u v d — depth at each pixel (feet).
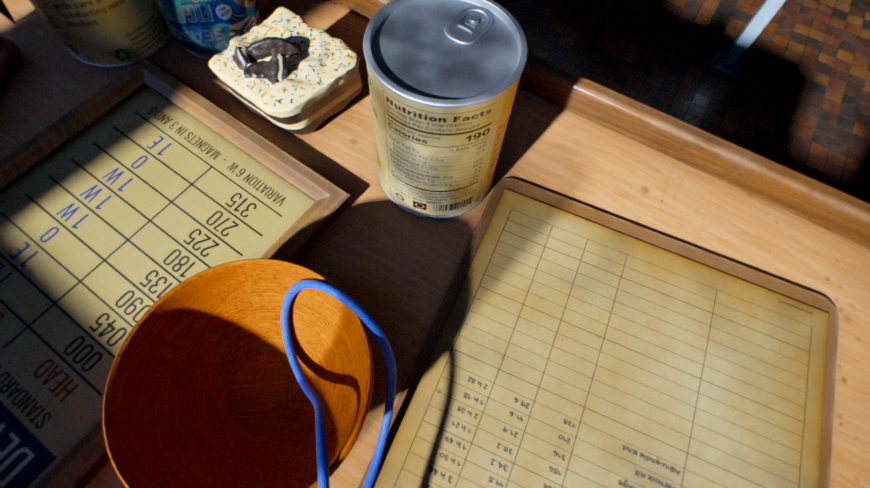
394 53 0.771
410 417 0.841
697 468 0.823
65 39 1.122
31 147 1.028
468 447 0.823
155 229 0.983
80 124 1.071
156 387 0.767
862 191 4.731
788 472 0.826
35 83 1.156
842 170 4.835
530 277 0.967
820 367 0.909
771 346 0.924
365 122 1.143
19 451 0.795
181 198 1.017
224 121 1.079
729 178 1.083
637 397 0.871
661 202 1.076
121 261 0.950
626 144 1.145
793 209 1.058
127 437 0.691
